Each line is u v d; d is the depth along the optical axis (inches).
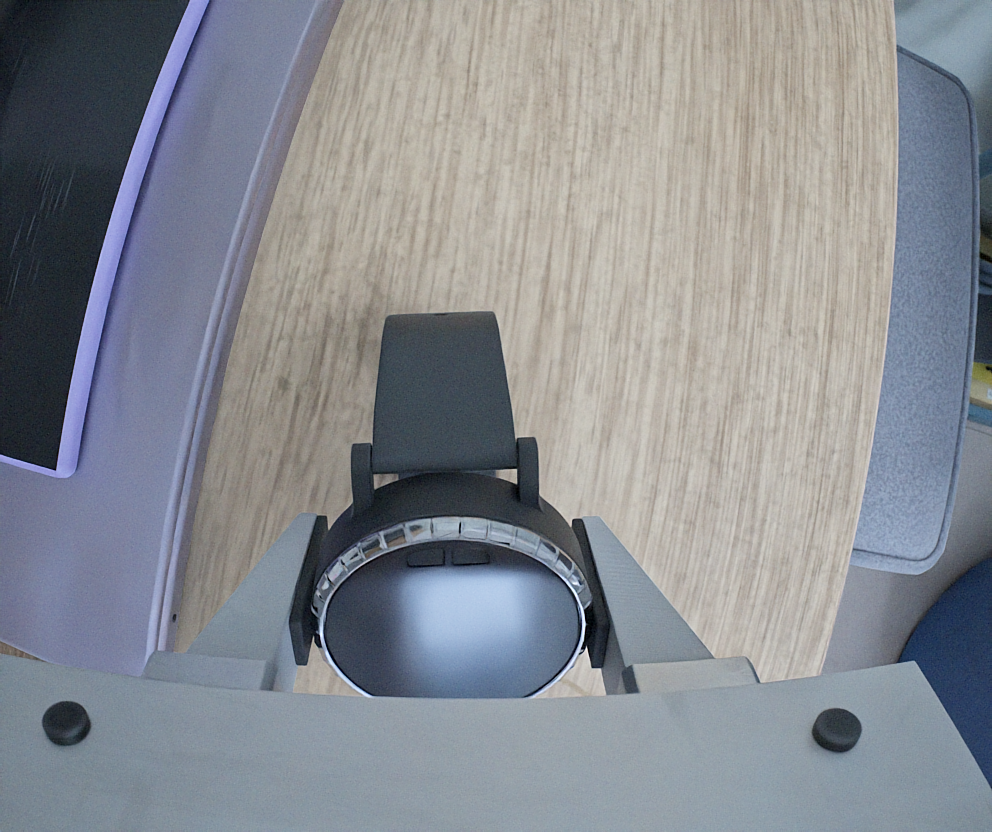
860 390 7.60
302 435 7.25
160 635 6.56
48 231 6.01
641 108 7.62
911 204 19.29
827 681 3.21
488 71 7.54
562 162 7.53
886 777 2.61
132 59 6.13
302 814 2.50
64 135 6.06
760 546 7.45
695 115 7.65
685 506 7.43
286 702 3.05
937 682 32.09
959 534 37.81
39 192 6.02
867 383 7.61
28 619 6.17
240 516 7.17
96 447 6.31
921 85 19.62
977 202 20.02
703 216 7.59
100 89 6.10
